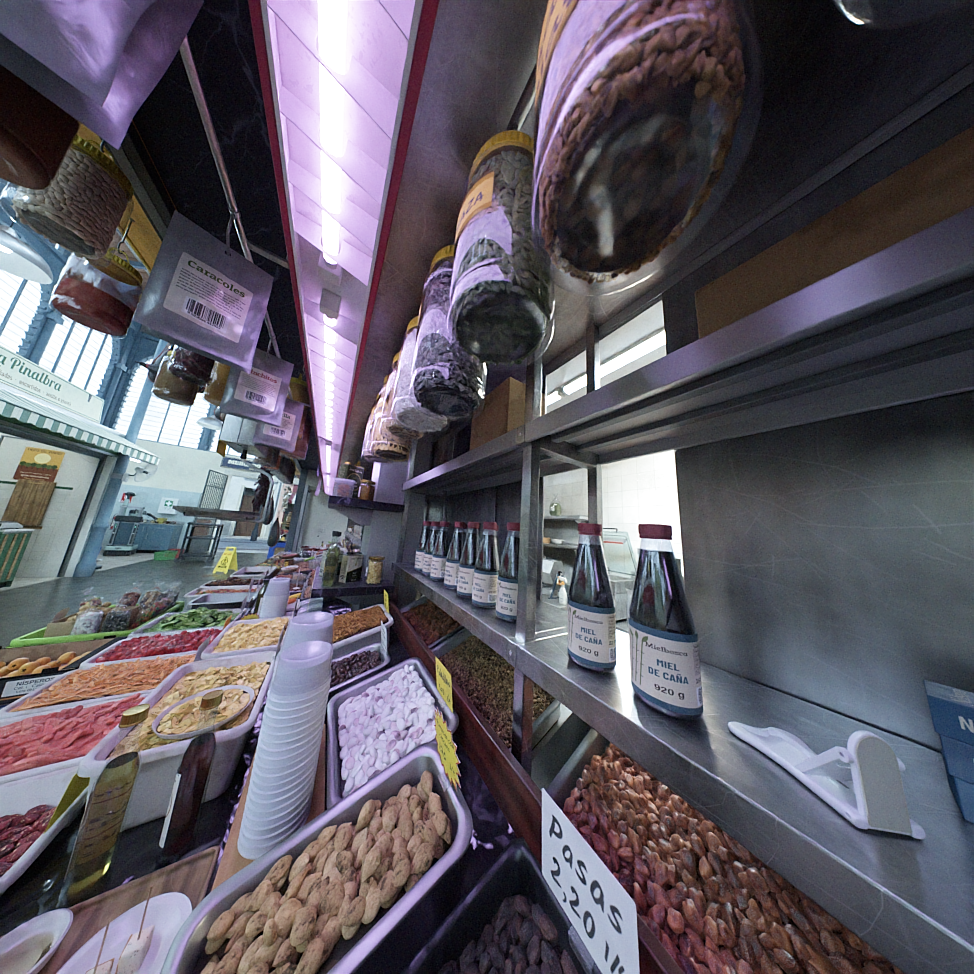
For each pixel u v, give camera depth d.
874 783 0.198
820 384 0.331
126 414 8.563
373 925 0.271
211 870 0.410
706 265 0.568
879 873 0.168
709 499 0.500
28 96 0.466
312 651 0.499
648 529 0.367
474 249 0.278
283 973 0.244
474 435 0.943
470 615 0.627
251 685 0.712
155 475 8.595
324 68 0.302
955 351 0.265
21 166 0.474
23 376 3.673
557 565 2.615
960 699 0.226
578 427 0.535
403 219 0.561
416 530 1.506
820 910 0.280
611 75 0.138
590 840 0.379
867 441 0.359
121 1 0.184
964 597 0.290
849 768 0.218
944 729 0.222
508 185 0.280
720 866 0.323
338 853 0.321
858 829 0.195
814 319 0.222
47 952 0.316
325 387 1.107
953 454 0.307
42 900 0.377
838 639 0.354
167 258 0.419
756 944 0.272
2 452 4.657
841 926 0.272
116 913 0.366
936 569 0.306
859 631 0.342
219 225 0.885
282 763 0.408
